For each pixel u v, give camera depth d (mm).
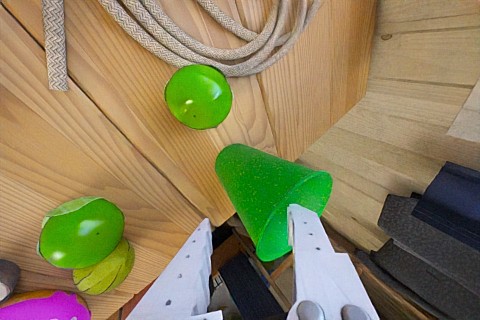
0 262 104
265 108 202
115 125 124
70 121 102
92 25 90
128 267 130
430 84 263
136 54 108
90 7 86
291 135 247
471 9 185
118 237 116
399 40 262
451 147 287
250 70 155
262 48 148
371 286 991
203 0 110
